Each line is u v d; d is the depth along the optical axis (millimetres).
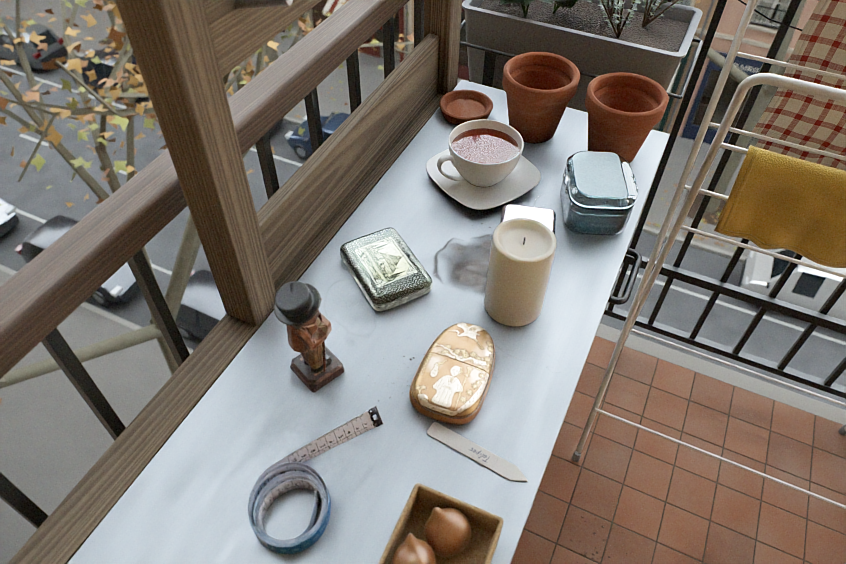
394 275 762
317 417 660
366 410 666
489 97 1019
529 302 708
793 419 1628
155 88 519
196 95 518
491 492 609
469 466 627
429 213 866
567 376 697
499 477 619
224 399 672
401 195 890
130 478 614
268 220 713
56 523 585
